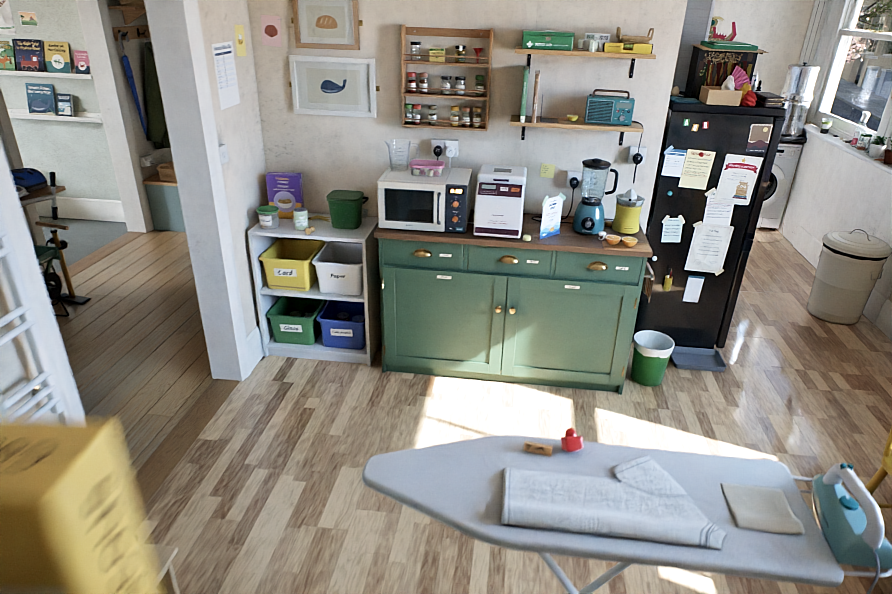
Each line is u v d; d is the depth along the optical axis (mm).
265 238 3442
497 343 3286
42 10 4810
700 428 3119
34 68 4967
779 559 1336
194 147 2791
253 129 3287
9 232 1723
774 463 1615
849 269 4005
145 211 5281
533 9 2957
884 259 3968
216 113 2878
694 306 3659
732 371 3611
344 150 3382
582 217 3094
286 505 2570
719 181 3312
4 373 1775
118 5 4759
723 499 1493
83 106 5124
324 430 3015
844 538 1345
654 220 3454
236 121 3085
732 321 4175
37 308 1847
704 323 3701
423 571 2298
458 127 3182
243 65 3113
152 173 5372
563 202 3367
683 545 1363
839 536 1359
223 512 2526
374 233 3073
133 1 4660
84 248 4977
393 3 3019
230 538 2408
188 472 2727
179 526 2454
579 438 1606
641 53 2838
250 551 2355
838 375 3606
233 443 2909
